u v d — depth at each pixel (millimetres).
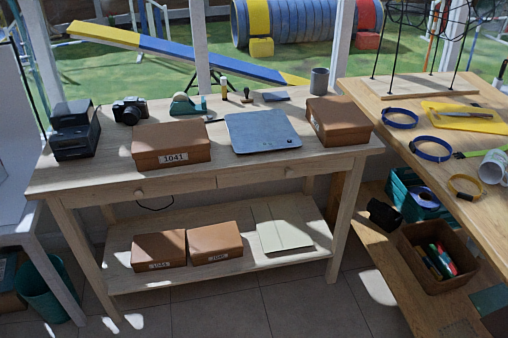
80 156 1160
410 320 1349
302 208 1878
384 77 1581
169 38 4354
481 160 1104
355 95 1474
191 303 1706
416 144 1177
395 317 1625
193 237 1623
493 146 1171
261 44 4249
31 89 3788
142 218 1833
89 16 5607
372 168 2106
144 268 1551
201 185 1203
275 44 4746
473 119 1305
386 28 5432
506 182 1013
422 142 1187
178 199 1949
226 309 1679
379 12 4511
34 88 3804
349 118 1202
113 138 1264
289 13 4302
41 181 1074
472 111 1358
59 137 1118
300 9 4337
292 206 1852
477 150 1150
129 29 5492
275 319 1635
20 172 1372
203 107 1379
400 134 1227
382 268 1555
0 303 1565
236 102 1478
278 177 1252
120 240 1716
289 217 1787
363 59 4285
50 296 1454
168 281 1528
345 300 1707
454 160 1104
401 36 5111
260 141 1198
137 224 1800
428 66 4150
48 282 1355
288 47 4644
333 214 2065
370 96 1466
